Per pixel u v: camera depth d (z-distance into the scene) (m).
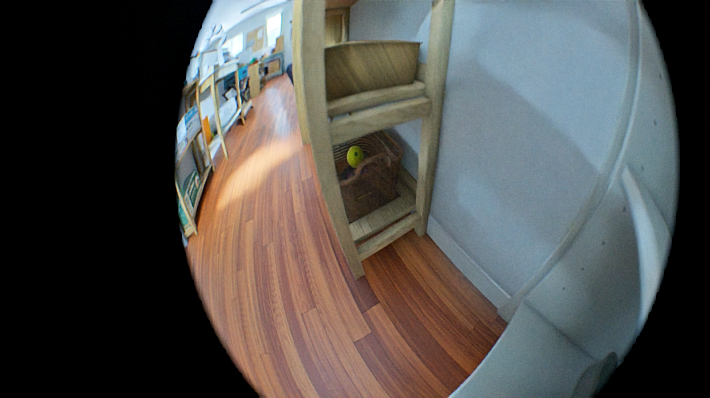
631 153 0.096
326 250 0.523
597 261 0.157
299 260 0.456
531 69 0.239
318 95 0.216
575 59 0.166
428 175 0.505
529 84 0.251
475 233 0.458
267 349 0.151
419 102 0.378
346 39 0.837
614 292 0.108
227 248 0.289
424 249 0.602
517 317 0.282
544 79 0.225
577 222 0.208
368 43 0.285
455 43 0.345
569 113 0.205
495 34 0.268
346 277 0.471
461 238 0.511
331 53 0.249
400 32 0.477
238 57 1.403
